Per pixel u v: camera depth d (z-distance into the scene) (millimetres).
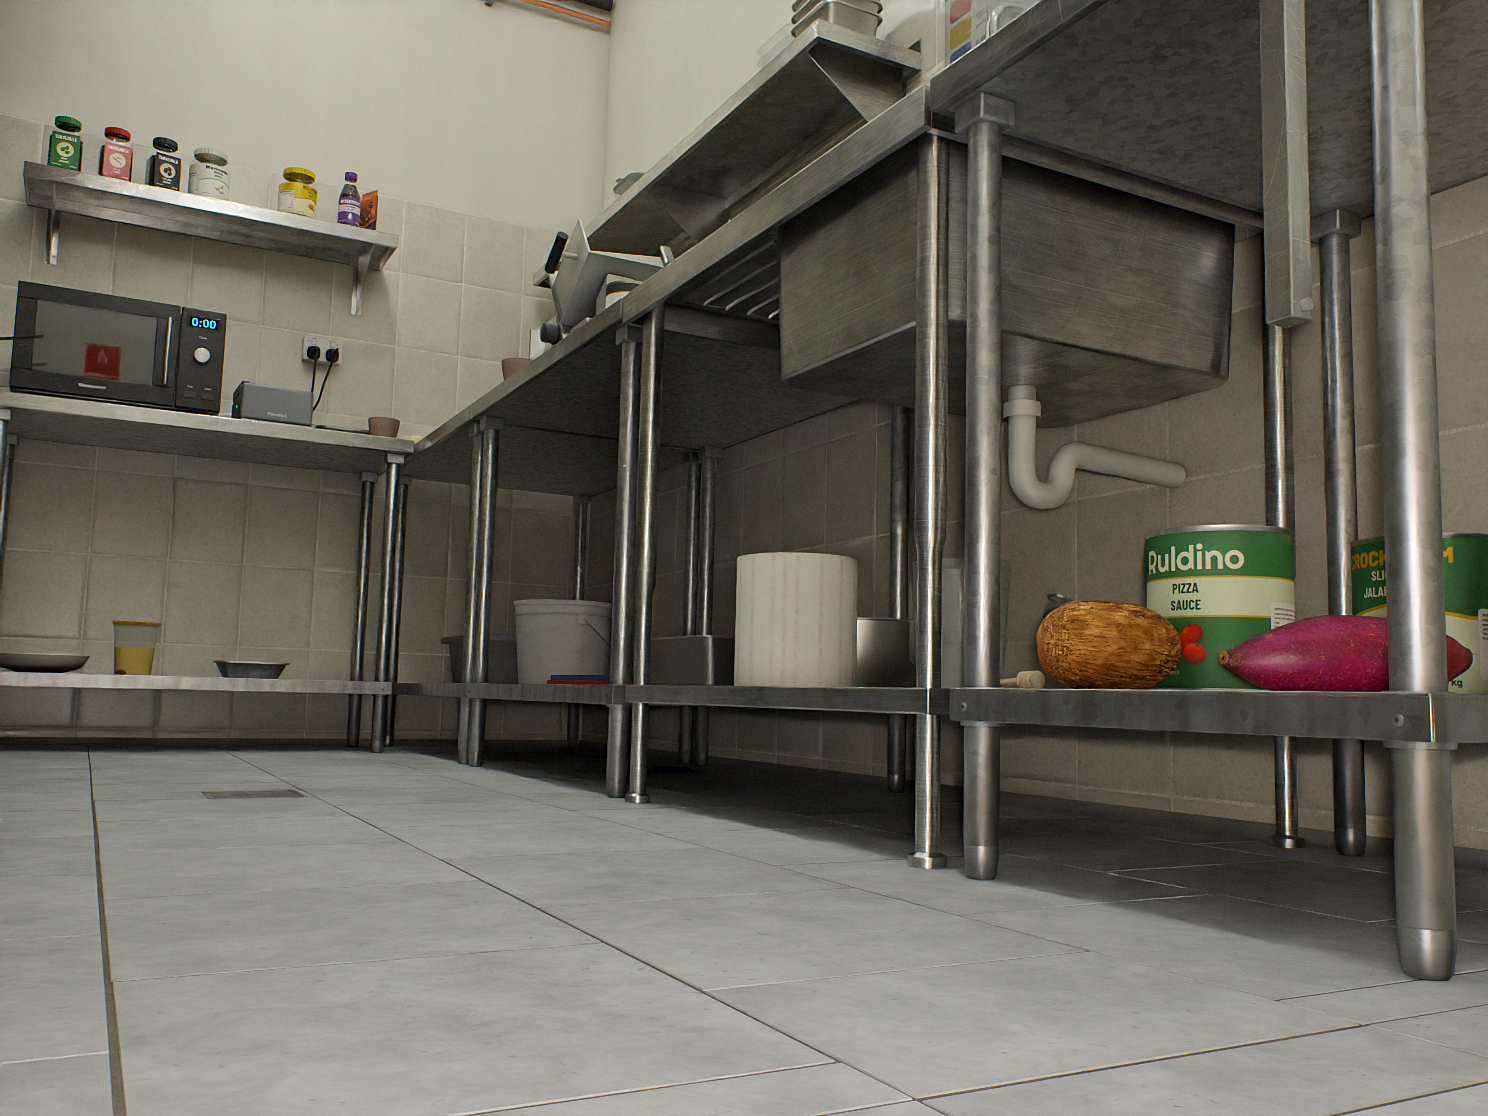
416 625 3946
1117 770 2019
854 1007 735
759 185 3290
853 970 836
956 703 1308
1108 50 1259
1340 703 910
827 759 2803
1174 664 1240
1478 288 1544
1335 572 1608
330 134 3946
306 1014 689
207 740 3615
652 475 2133
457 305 4099
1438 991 816
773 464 3128
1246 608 1271
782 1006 733
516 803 2007
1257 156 1492
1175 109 1380
